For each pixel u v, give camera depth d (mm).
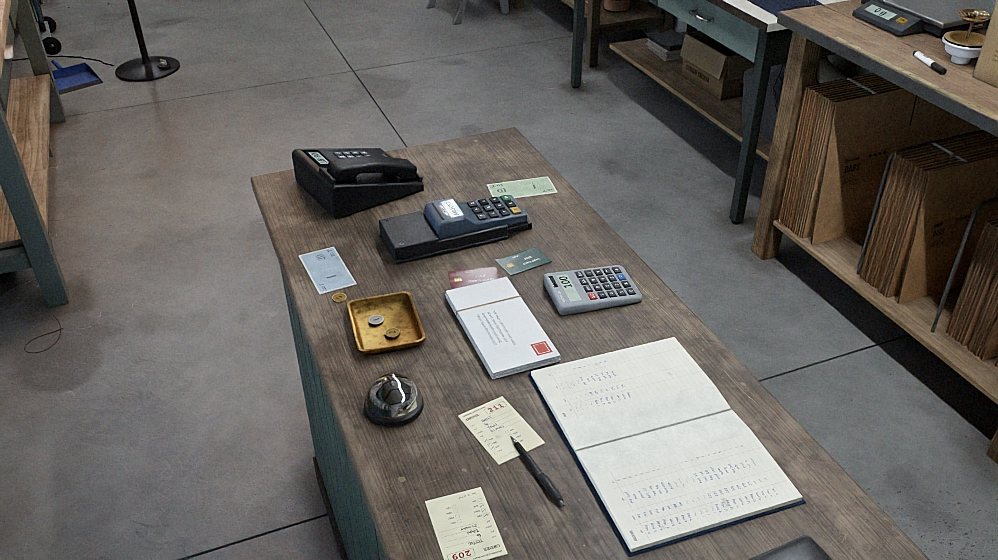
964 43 2340
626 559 1063
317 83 4533
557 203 1741
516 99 4349
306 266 1569
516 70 4645
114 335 2885
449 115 4209
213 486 2361
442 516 1116
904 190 2564
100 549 2199
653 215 3455
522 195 1764
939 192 2524
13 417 2581
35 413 2594
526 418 1258
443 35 5073
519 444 1207
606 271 1522
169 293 3070
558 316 1448
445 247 1592
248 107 4305
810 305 2977
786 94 2861
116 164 3843
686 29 4546
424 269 1561
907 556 1062
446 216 1595
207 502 2317
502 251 1605
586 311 1454
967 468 2385
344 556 2068
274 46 4960
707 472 1156
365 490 1157
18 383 2701
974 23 2564
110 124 4167
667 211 3478
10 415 2588
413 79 4563
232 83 4544
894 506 2283
